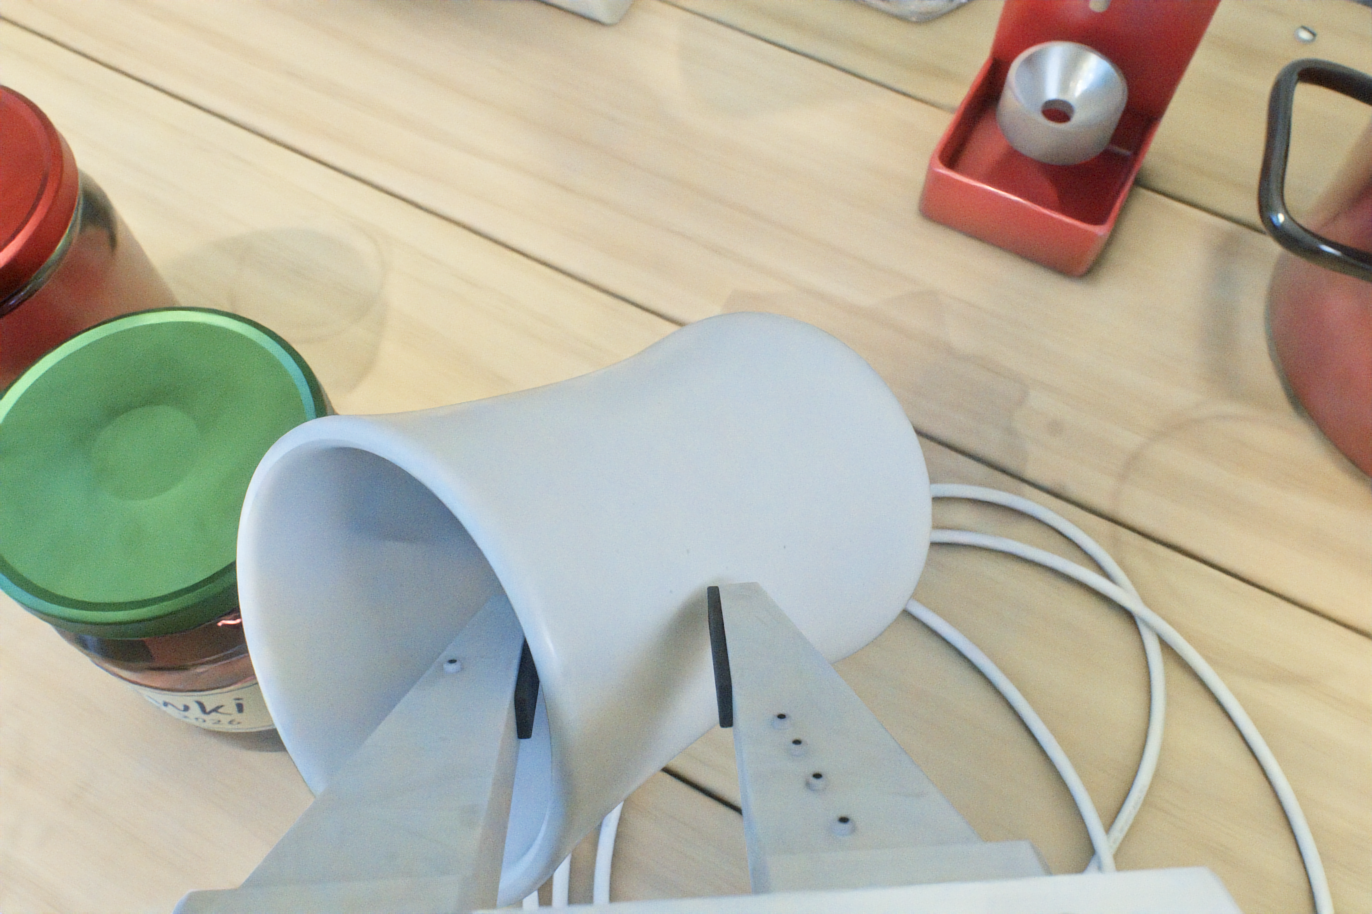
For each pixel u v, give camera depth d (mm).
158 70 496
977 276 450
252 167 472
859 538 244
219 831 352
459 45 504
